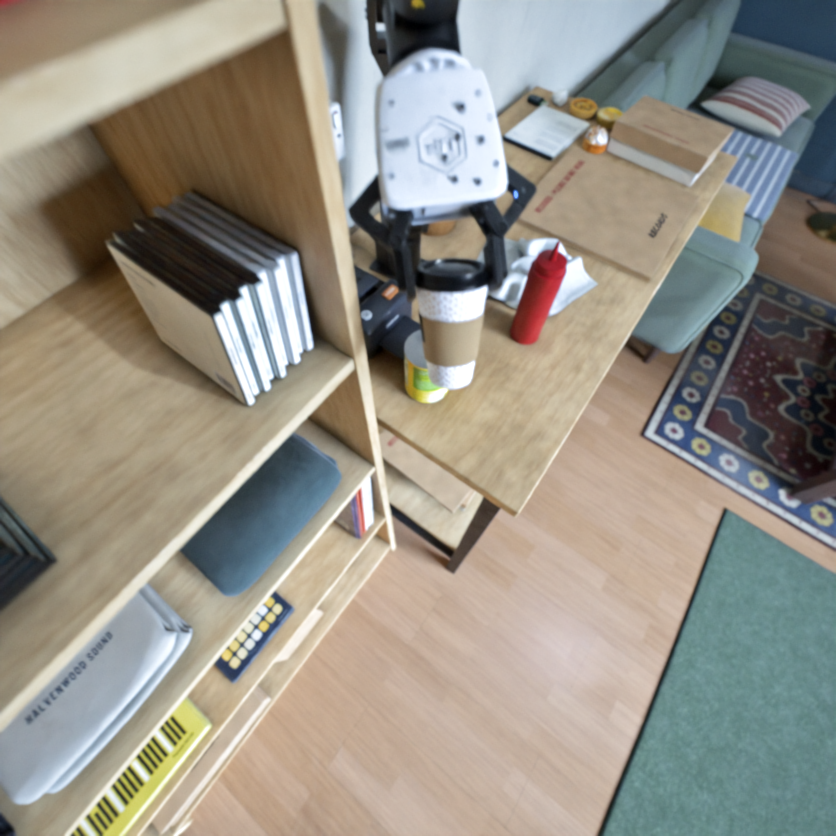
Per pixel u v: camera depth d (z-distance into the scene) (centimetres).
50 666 31.5
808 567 144.4
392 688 126.3
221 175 34.4
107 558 35.1
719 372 183.3
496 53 101.3
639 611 137.5
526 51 112.2
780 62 202.4
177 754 80.0
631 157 104.1
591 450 165.1
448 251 88.0
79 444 40.0
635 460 163.3
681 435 168.2
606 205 94.2
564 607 137.9
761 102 190.2
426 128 31.4
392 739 120.3
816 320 198.7
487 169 32.0
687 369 183.7
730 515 152.8
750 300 204.2
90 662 52.6
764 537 149.1
